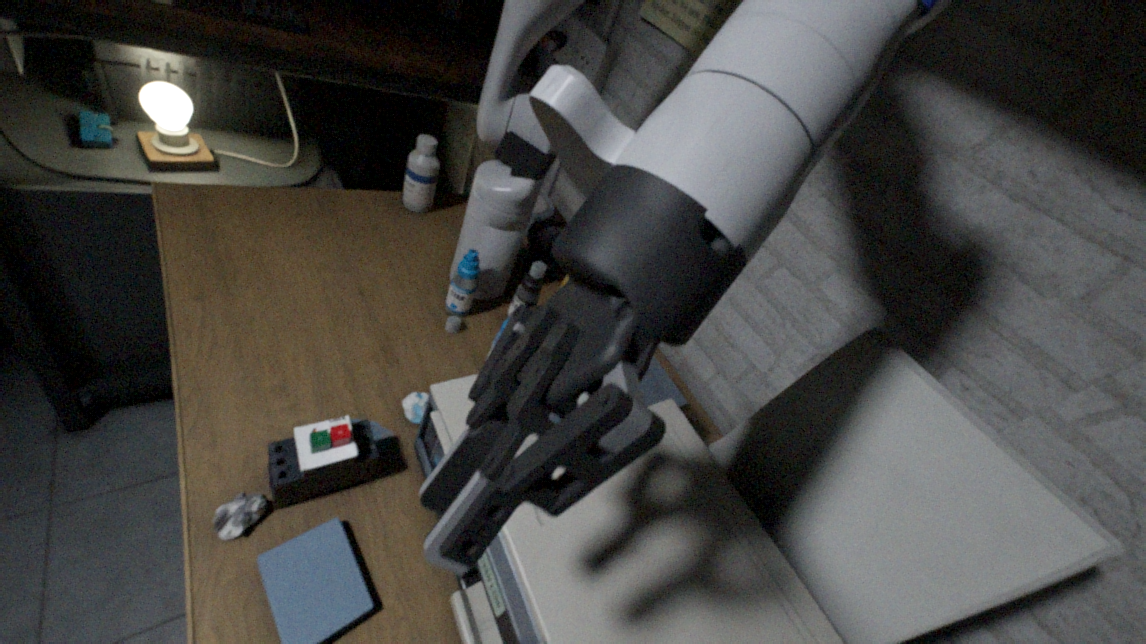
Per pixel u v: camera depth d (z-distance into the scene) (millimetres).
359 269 724
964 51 495
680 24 747
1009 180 479
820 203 615
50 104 947
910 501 438
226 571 438
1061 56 447
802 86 186
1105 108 431
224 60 785
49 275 917
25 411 1130
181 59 951
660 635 372
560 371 192
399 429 576
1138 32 415
